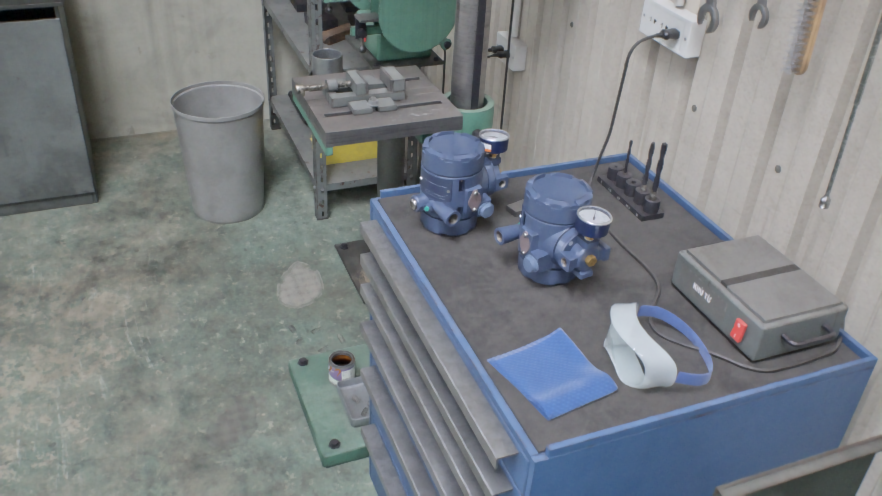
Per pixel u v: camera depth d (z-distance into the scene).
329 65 2.447
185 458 2.224
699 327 1.374
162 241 3.057
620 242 1.564
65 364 2.499
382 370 1.672
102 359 2.524
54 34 2.856
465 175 1.487
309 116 1.857
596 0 1.957
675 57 1.706
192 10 3.546
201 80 3.721
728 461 1.311
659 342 1.338
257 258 2.997
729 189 1.623
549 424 1.177
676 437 1.219
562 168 1.803
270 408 2.389
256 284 2.869
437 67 2.947
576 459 1.155
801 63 1.328
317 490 2.157
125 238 3.061
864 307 1.362
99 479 2.153
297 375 2.435
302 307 2.777
